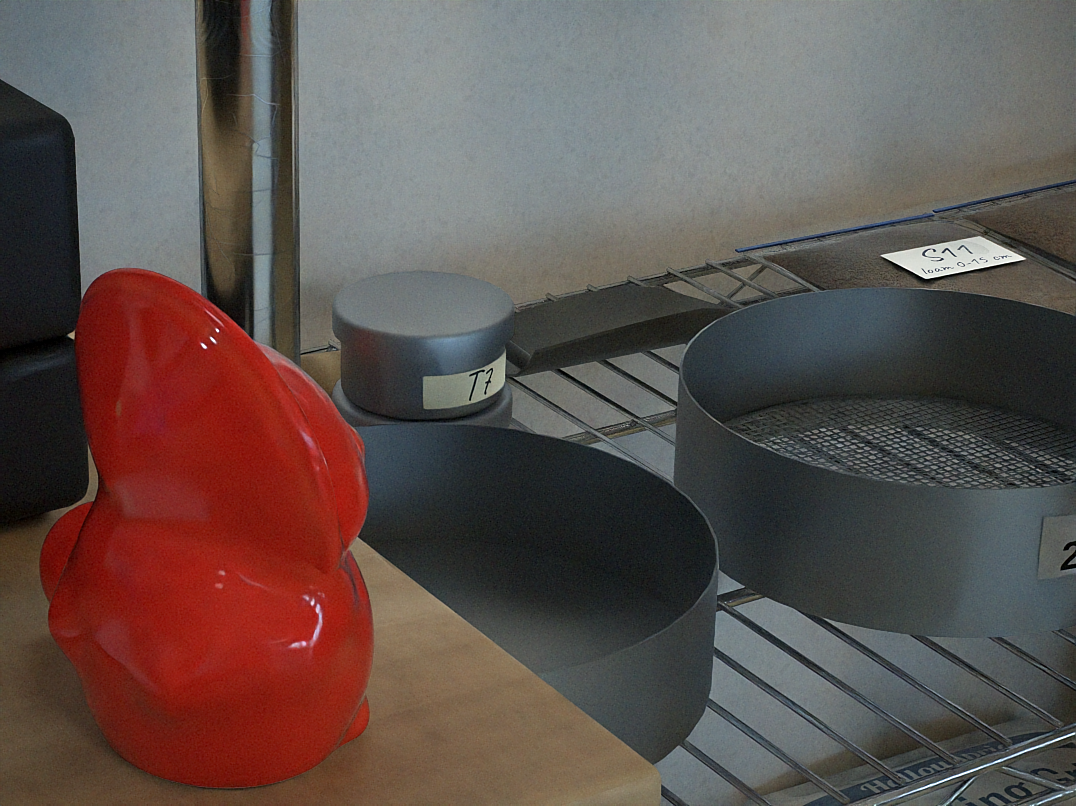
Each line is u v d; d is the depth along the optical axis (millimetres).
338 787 444
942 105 1443
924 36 1418
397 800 441
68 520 480
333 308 1060
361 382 1055
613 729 872
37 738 456
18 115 495
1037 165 1501
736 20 1342
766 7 1350
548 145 1304
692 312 1193
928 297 1136
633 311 1246
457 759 453
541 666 951
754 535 996
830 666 1552
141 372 417
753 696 1524
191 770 438
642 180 1345
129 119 1171
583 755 456
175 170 1193
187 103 1184
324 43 1213
